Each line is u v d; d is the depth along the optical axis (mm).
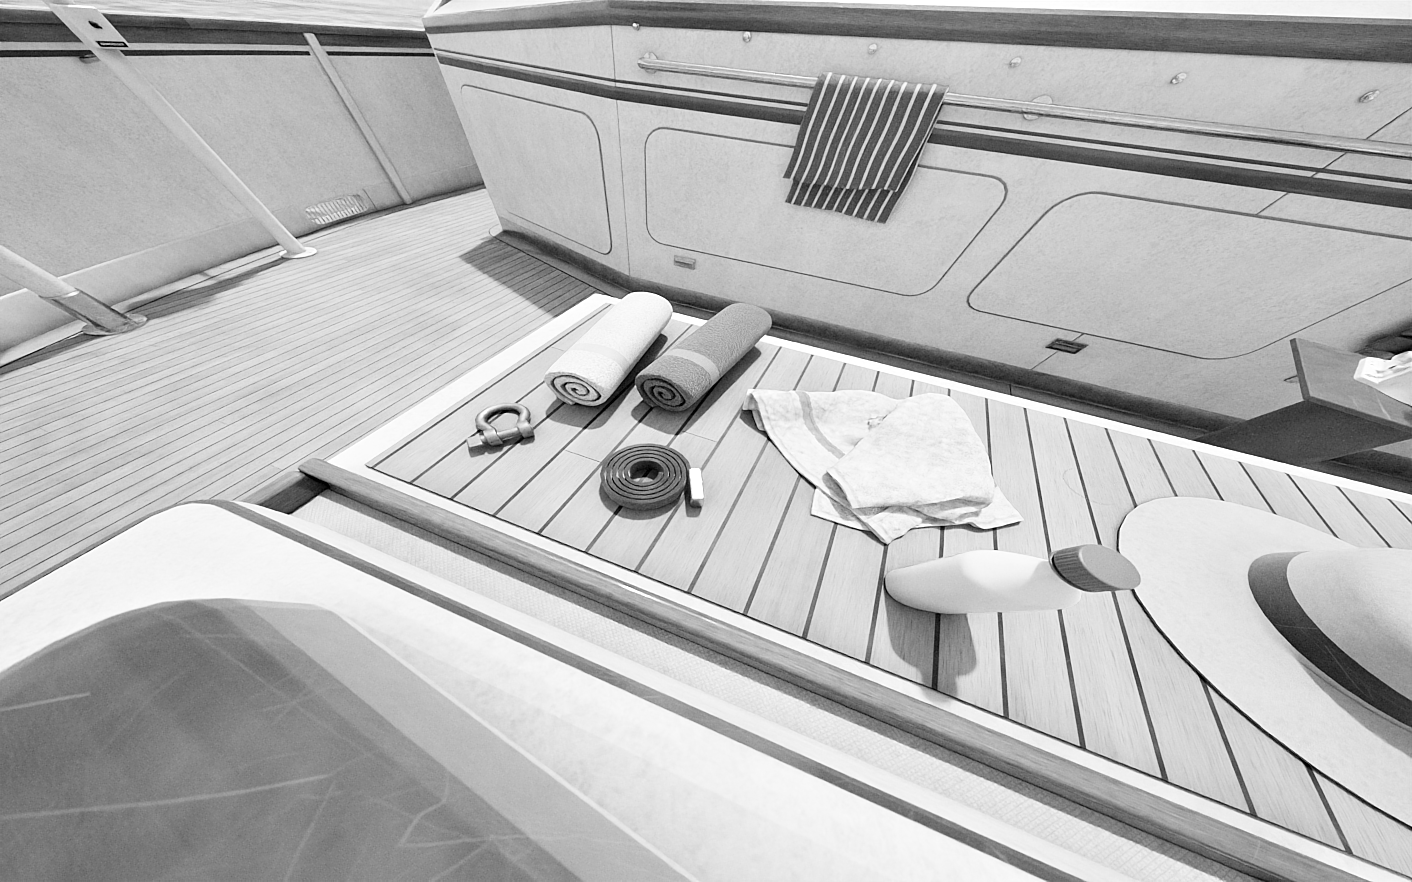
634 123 1170
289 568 213
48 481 926
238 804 90
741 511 380
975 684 288
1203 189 867
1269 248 906
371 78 1984
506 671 186
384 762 106
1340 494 453
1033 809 242
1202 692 295
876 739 261
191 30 1444
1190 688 297
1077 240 1023
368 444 412
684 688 228
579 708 178
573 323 606
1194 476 457
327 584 208
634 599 285
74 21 1095
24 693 100
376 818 94
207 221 1639
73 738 95
